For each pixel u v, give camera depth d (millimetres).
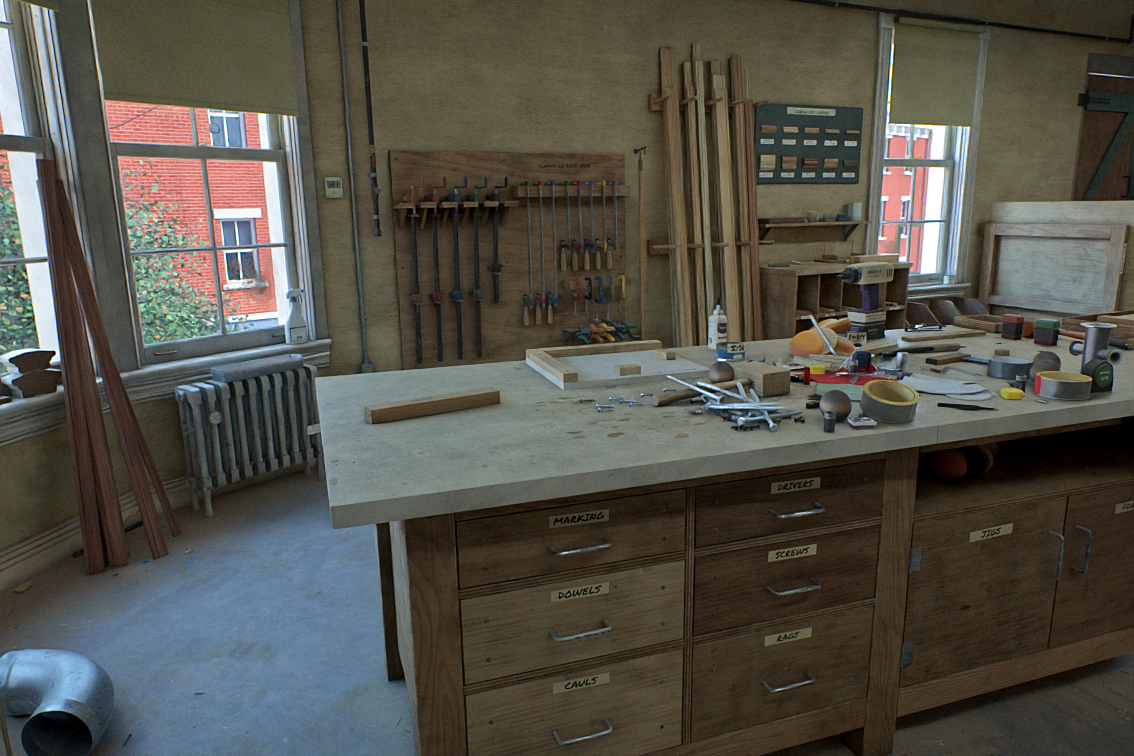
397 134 3995
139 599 2684
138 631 2479
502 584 1436
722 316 2375
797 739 1759
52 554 2950
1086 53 6246
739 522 1584
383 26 3867
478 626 1437
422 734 1444
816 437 1518
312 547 3073
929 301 5920
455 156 4131
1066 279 5542
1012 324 2513
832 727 1787
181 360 3489
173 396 3444
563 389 1942
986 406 1721
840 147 5289
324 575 2836
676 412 1716
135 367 3294
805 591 1628
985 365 2141
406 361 4225
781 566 1643
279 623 2513
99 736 1897
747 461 1449
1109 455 2118
